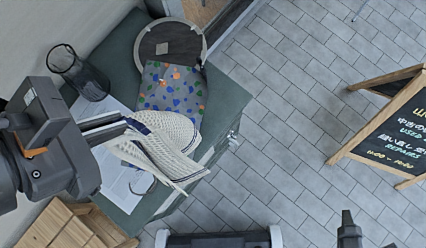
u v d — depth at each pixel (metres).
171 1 0.850
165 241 1.491
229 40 1.847
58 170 0.289
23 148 0.257
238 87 0.841
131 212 0.793
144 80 0.835
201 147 0.816
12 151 0.267
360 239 0.701
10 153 0.272
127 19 0.884
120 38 0.875
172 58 0.843
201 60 0.773
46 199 1.247
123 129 0.366
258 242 1.448
